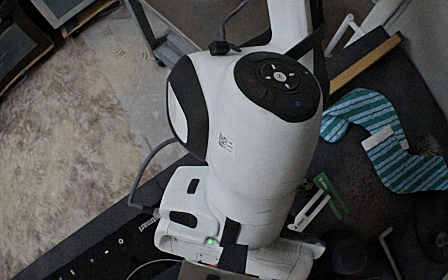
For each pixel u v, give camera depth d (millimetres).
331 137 666
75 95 1632
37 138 1596
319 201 655
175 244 408
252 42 395
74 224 1529
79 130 1603
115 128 1605
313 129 248
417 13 599
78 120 1611
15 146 1589
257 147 245
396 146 659
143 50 1669
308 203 649
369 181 661
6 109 1623
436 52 618
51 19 1382
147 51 1668
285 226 648
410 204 653
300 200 655
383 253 637
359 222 648
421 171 656
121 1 1619
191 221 338
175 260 631
